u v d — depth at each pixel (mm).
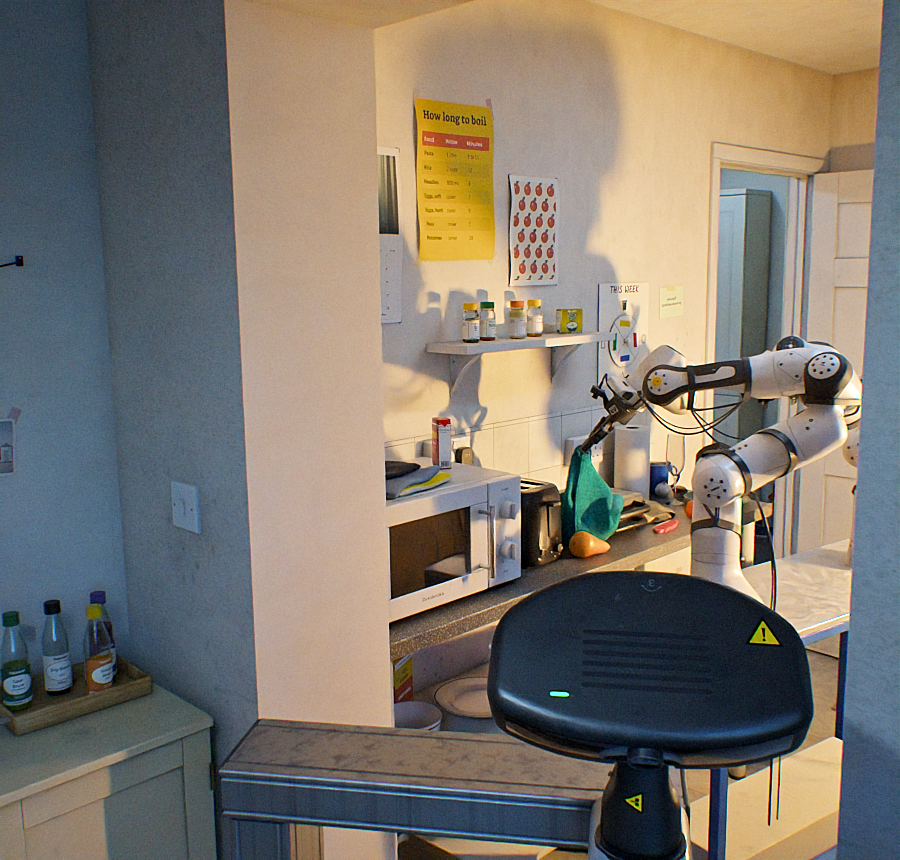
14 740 1640
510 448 2763
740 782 2637
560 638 687
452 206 2512
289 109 1584
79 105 1810
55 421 1840
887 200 826
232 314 1572
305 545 1700
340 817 877
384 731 961
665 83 3126
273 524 1647
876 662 882
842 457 3959
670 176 3200
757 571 2624
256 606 1640
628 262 3085
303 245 1631
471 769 886
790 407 4133
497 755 911
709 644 670
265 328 1595
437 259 2486
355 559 1785
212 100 1537
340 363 1713
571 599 706
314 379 1676
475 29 2507
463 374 2558
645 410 3225
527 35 2647
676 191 3234
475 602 2142
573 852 2753
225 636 1714
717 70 3334
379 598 1837
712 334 3463
